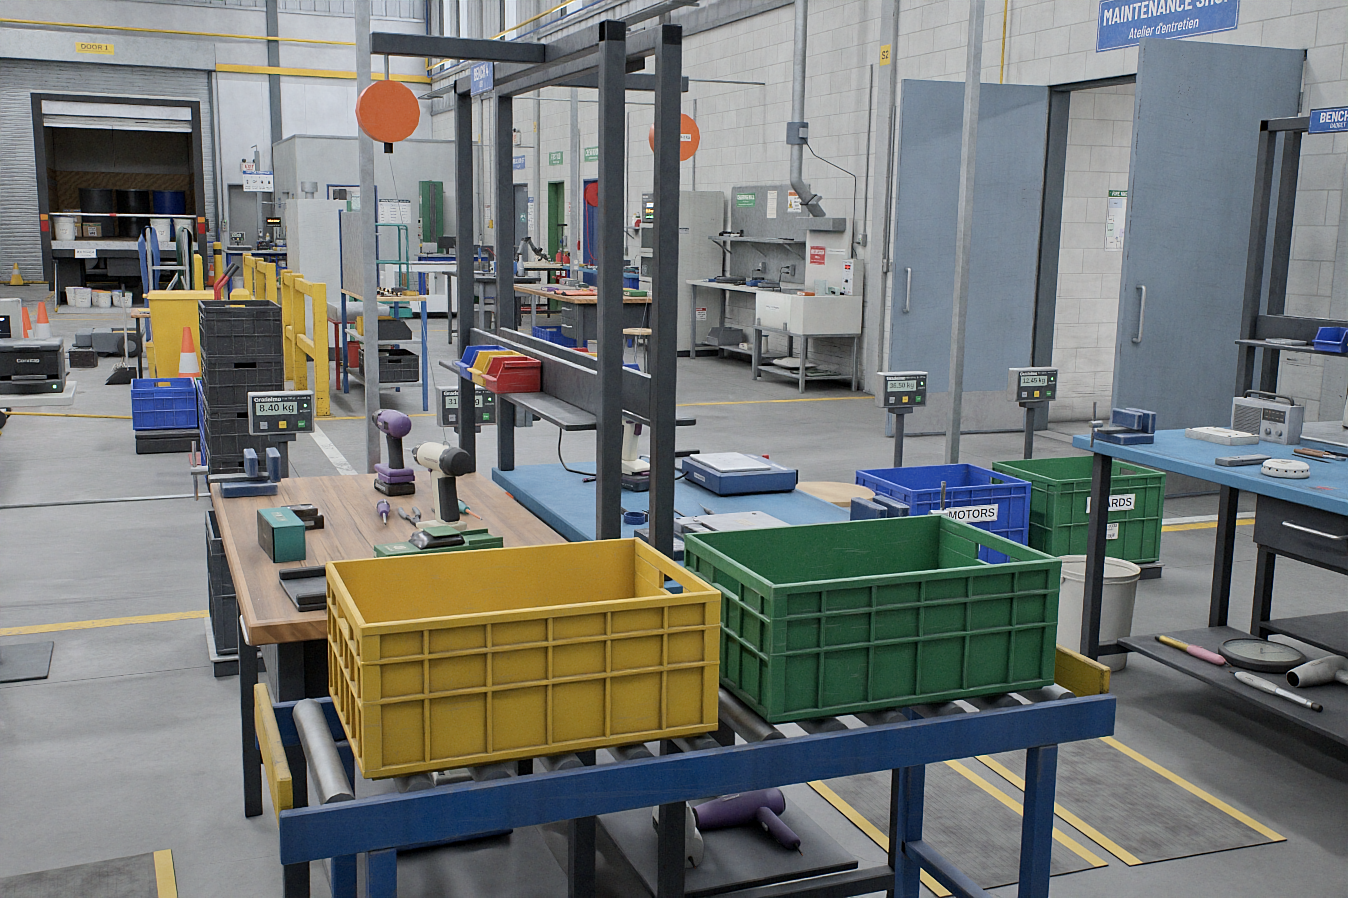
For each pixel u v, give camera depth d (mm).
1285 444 4341
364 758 1921
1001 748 2297
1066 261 10619
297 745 2411
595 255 20358
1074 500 5892
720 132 15418
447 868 2896
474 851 2974
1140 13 8961
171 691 4494
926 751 2240
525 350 3077
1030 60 10067
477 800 1957
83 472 8171
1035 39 10001
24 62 26939
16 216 27336
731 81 14133
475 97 26300
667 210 2478
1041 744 2328
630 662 2058
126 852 3375
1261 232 4538
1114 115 10553
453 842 2990
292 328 11883
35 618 5272
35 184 27363
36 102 20625
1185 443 4342
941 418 10060
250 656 3504
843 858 2969
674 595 2063
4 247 27348
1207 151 7560
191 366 10316
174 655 4855
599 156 2442
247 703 3522
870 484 5901
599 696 2049
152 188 25959
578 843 2652
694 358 15242
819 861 2953
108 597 5566
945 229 9803
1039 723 2319
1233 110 7588
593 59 2785
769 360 13644
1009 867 3351
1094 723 2364
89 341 14337
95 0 27344
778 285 13600
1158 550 6105
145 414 8865
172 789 3740
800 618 2148
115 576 5883
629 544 2420
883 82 11939
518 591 2356
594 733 2056
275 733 2027
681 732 2103
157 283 13421
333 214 14195
